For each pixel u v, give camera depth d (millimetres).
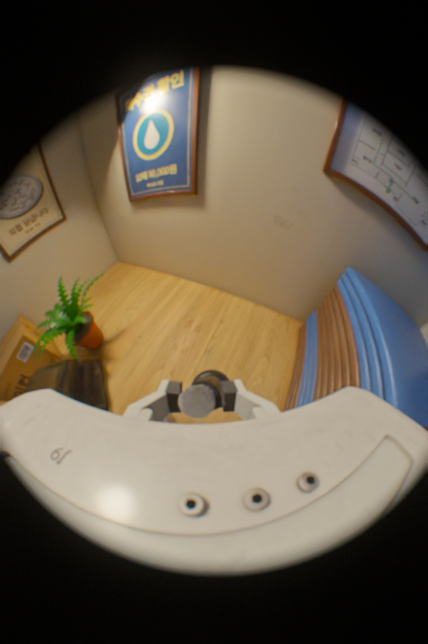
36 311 321
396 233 124
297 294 509
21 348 158
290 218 303
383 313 163
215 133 144
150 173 278
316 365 331
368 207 141
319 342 356
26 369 172
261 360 491
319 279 409
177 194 340
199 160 231
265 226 360
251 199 304
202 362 474
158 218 461
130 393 376
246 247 451
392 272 204
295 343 541
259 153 174
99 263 684
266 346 526
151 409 58
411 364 91
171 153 209
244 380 445
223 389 79
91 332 385
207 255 549
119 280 705
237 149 180
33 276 256
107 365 417
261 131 115
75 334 337
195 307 614
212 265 583
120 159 215
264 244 413
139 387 395
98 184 314
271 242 396
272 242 394
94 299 606
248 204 321
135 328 527
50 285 380
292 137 103
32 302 285
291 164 170
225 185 290
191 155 210
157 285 685
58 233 307
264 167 206
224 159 216
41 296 337
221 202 343
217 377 156
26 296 241
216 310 612
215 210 374
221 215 383
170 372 441
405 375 81
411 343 122
